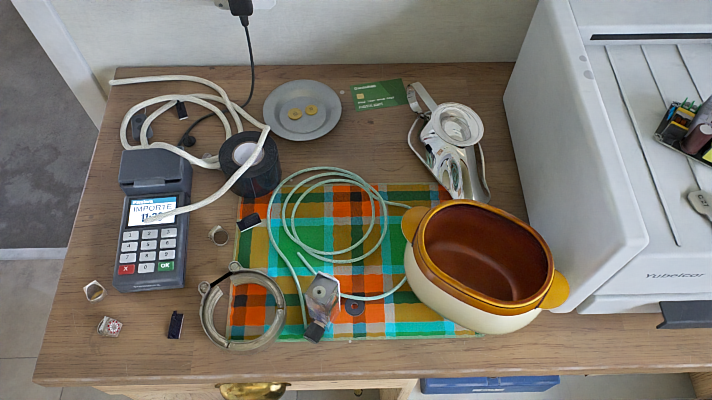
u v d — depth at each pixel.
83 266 0.682
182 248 0.665
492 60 0.880
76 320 0.646
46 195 1.801
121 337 0.635
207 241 0.700
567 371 0.627
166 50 0.843
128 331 0.639
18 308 1.601
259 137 0.724
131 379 0.612
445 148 0.712
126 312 0.651
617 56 0.625
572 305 0.616
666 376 1.051
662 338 0.637
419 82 0.843
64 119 1.966
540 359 0.624
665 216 0.517
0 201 1.788
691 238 0.505
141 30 0.807
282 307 0.648
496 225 0.623
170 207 0.688
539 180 0.663
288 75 0.849
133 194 0.700
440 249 0.672
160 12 0.778
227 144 0.718
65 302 0.657
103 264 0.683
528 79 0.696
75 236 0.703
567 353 0.628
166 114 0.808
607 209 0.494
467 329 0.640
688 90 0.599
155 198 0.695
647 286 0.565
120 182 0.681
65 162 1.869
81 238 0.702
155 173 0.685
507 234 0.626
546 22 0.631
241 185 0.705
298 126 0.793
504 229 0.620
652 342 0.635
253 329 0.639
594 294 0.586
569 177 0.575
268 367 0.618
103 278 0.673
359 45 0.844
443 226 0.657
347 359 0.623
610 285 0.560
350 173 0.749
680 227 0.511
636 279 0.546
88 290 0.644
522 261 0.636
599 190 0.508
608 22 0.614
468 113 0.720
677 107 0.580
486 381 0.962
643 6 0.628
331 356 0.625
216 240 0.701
